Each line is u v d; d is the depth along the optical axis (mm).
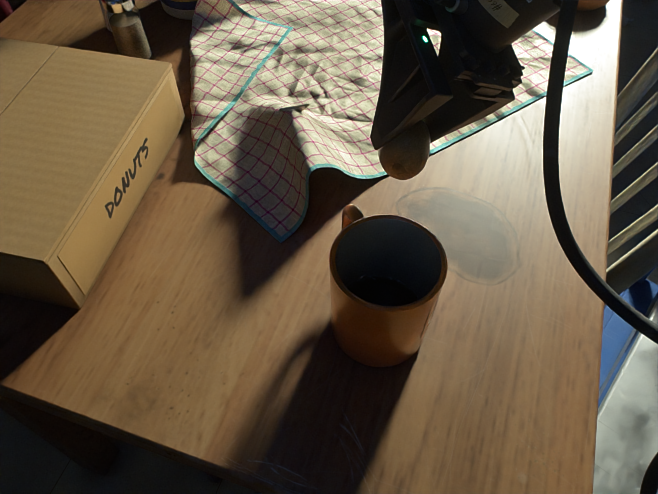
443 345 442
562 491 378
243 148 564
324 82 632
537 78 636
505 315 457
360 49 668
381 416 408
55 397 417
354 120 594
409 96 391
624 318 235
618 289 637
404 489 379
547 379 425
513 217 518
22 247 409
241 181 543
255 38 679
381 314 356
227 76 632
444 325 452
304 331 449
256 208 523
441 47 434
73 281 443
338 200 530
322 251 495
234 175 548
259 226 512
